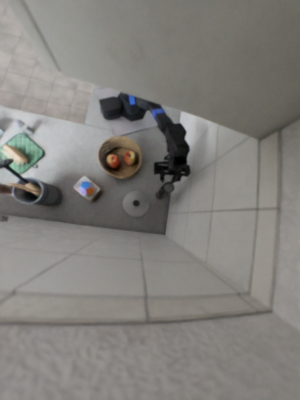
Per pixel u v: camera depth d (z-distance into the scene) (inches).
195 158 17.67
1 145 22.02
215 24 3.25
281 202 6.16
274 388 2.69
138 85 5.38
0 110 22.25
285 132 6.34
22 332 3.25
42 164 23.53
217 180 11.64
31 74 54.58
